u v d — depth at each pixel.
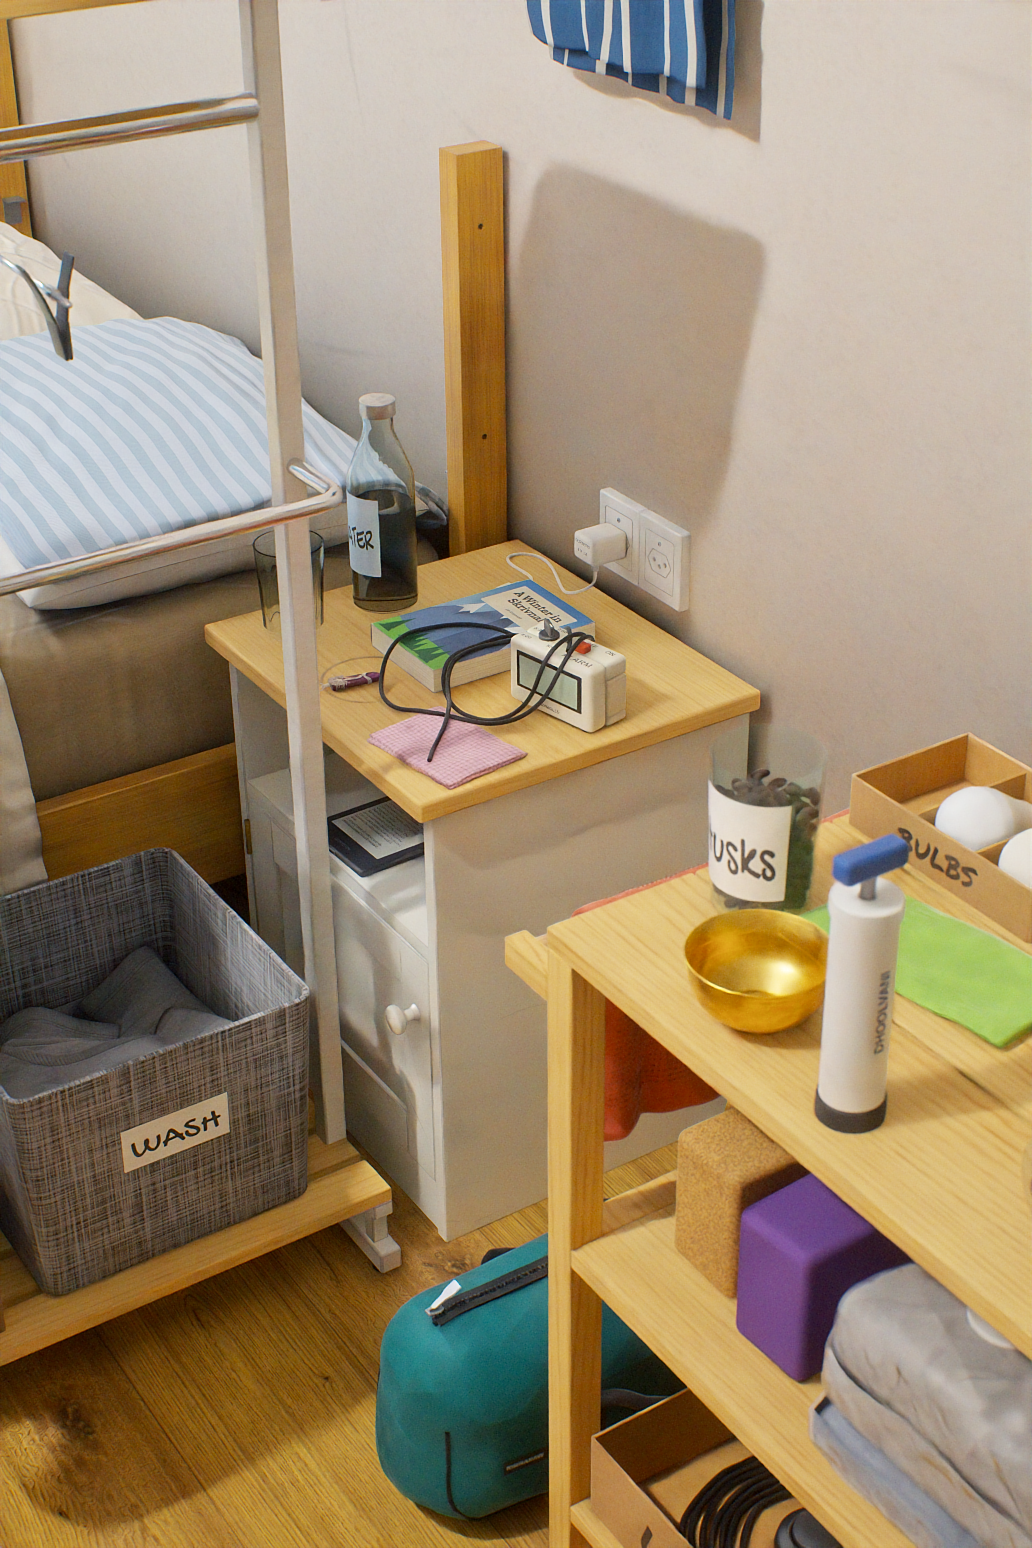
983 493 1.928
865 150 1.931
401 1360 1.957
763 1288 1.621
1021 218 1.799
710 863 1.638
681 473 2.303
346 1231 2.369
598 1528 1.878
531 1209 2.415
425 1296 1.988
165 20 3.030
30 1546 2.029
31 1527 2.048
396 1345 1.966
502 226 2.435
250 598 2.513
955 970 1.573
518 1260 2.016
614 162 2.248
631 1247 1.757
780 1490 1.907
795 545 2.174
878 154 1.919
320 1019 2.268
